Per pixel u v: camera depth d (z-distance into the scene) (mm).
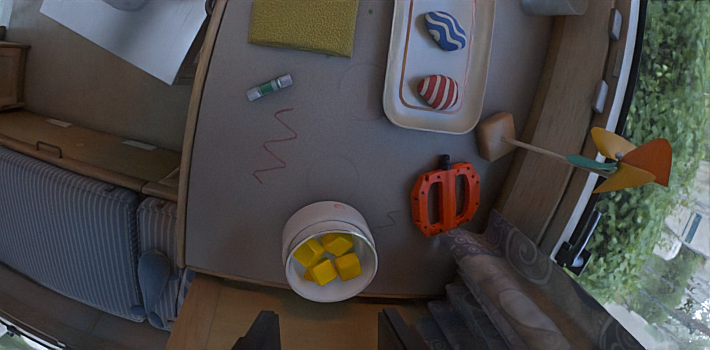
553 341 166
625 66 234
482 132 337
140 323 800
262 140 299
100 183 593
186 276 541
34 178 478
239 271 348
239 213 321
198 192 300
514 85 349
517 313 206
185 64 388
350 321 394
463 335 324
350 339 356
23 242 505
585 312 186
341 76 295
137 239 659
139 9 316
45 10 250
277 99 288
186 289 530
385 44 293
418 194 347
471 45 311
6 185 439
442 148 354
